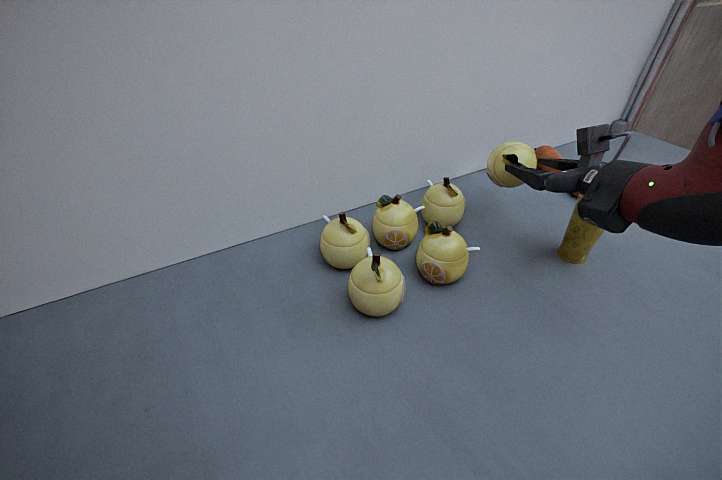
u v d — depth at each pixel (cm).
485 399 49.0
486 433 45.6
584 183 55.2
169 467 43.0
